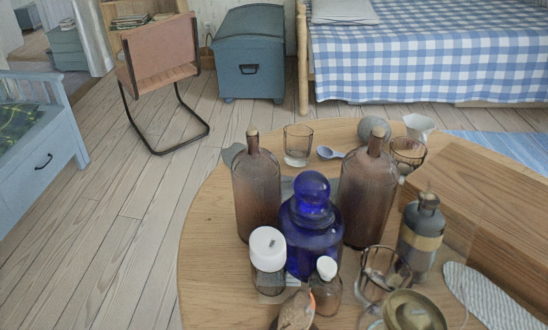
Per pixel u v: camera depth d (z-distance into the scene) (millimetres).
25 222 1614
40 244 1470
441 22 1774
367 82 1781
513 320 373
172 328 1042
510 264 400
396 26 1843
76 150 1897
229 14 2713
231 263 549
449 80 1614
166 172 1807
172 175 1776
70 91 3049
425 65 1637
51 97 2998
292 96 2278
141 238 1420
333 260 423
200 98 2505
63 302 1187
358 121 836
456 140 694
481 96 1598
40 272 1327
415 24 1825
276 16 2433
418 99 1719
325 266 418
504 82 1513
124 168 1900
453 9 1923
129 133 2237
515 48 1453
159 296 1156
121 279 1246
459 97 1623
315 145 788
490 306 393
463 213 452
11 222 1409
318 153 730
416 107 1871
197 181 1697
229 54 2163
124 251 1369
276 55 2050
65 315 1139
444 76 1618
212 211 666
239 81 2221
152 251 1347
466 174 514
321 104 2115
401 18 1950
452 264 456
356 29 1919
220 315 470
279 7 2639
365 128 726
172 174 1784
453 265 454
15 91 2178
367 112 1932
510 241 398
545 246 380
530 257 375
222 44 2134
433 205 398
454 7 1950
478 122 1633
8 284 1291
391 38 1687
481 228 428
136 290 1193
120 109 2569
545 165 1287
